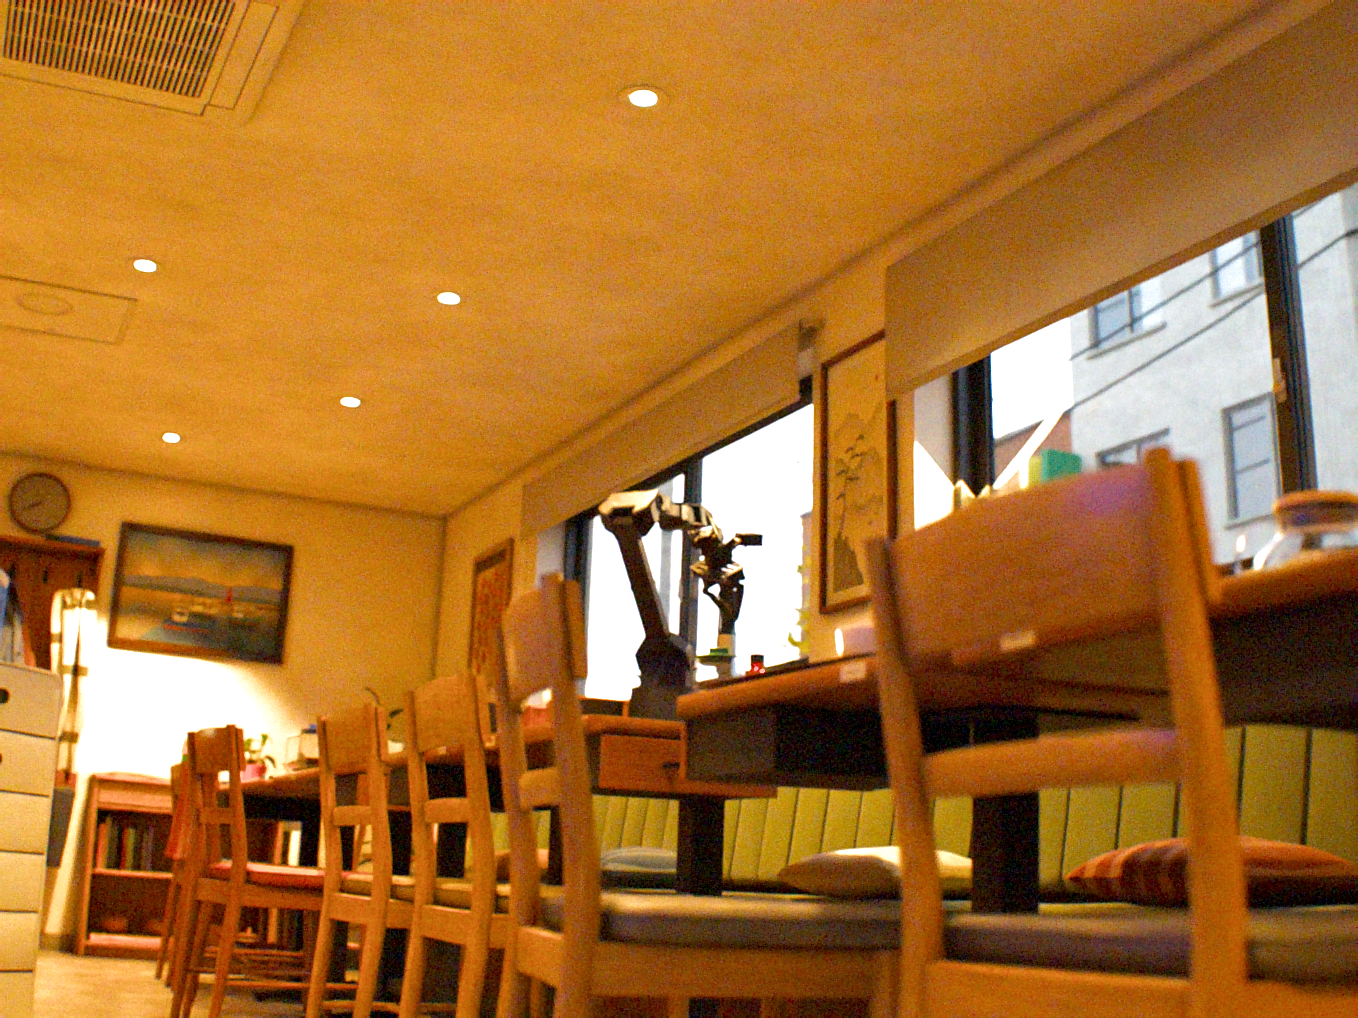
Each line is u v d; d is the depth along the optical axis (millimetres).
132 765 6460
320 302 4631
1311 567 1101
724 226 3993
